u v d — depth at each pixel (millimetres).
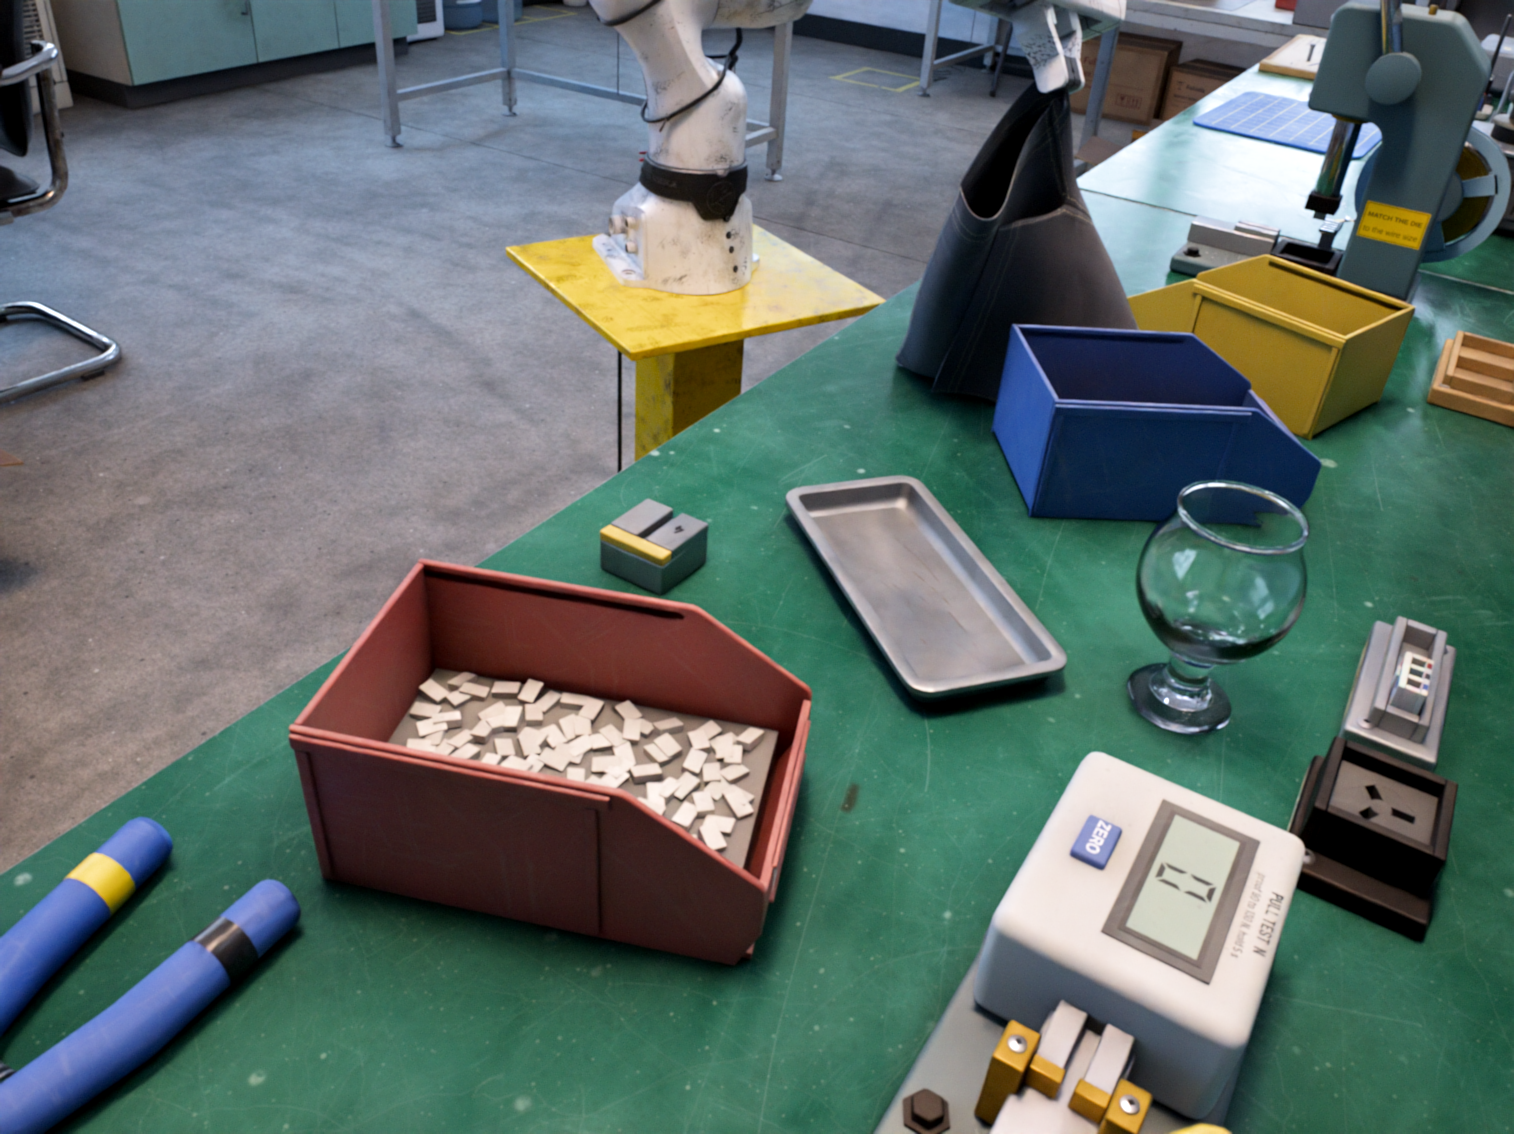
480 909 418
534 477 2174
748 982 403
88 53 4108
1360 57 914
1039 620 590
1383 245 966
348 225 3241
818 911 430
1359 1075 385
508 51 4191
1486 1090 383
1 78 1988
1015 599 576
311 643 1736
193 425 2256
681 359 1397
